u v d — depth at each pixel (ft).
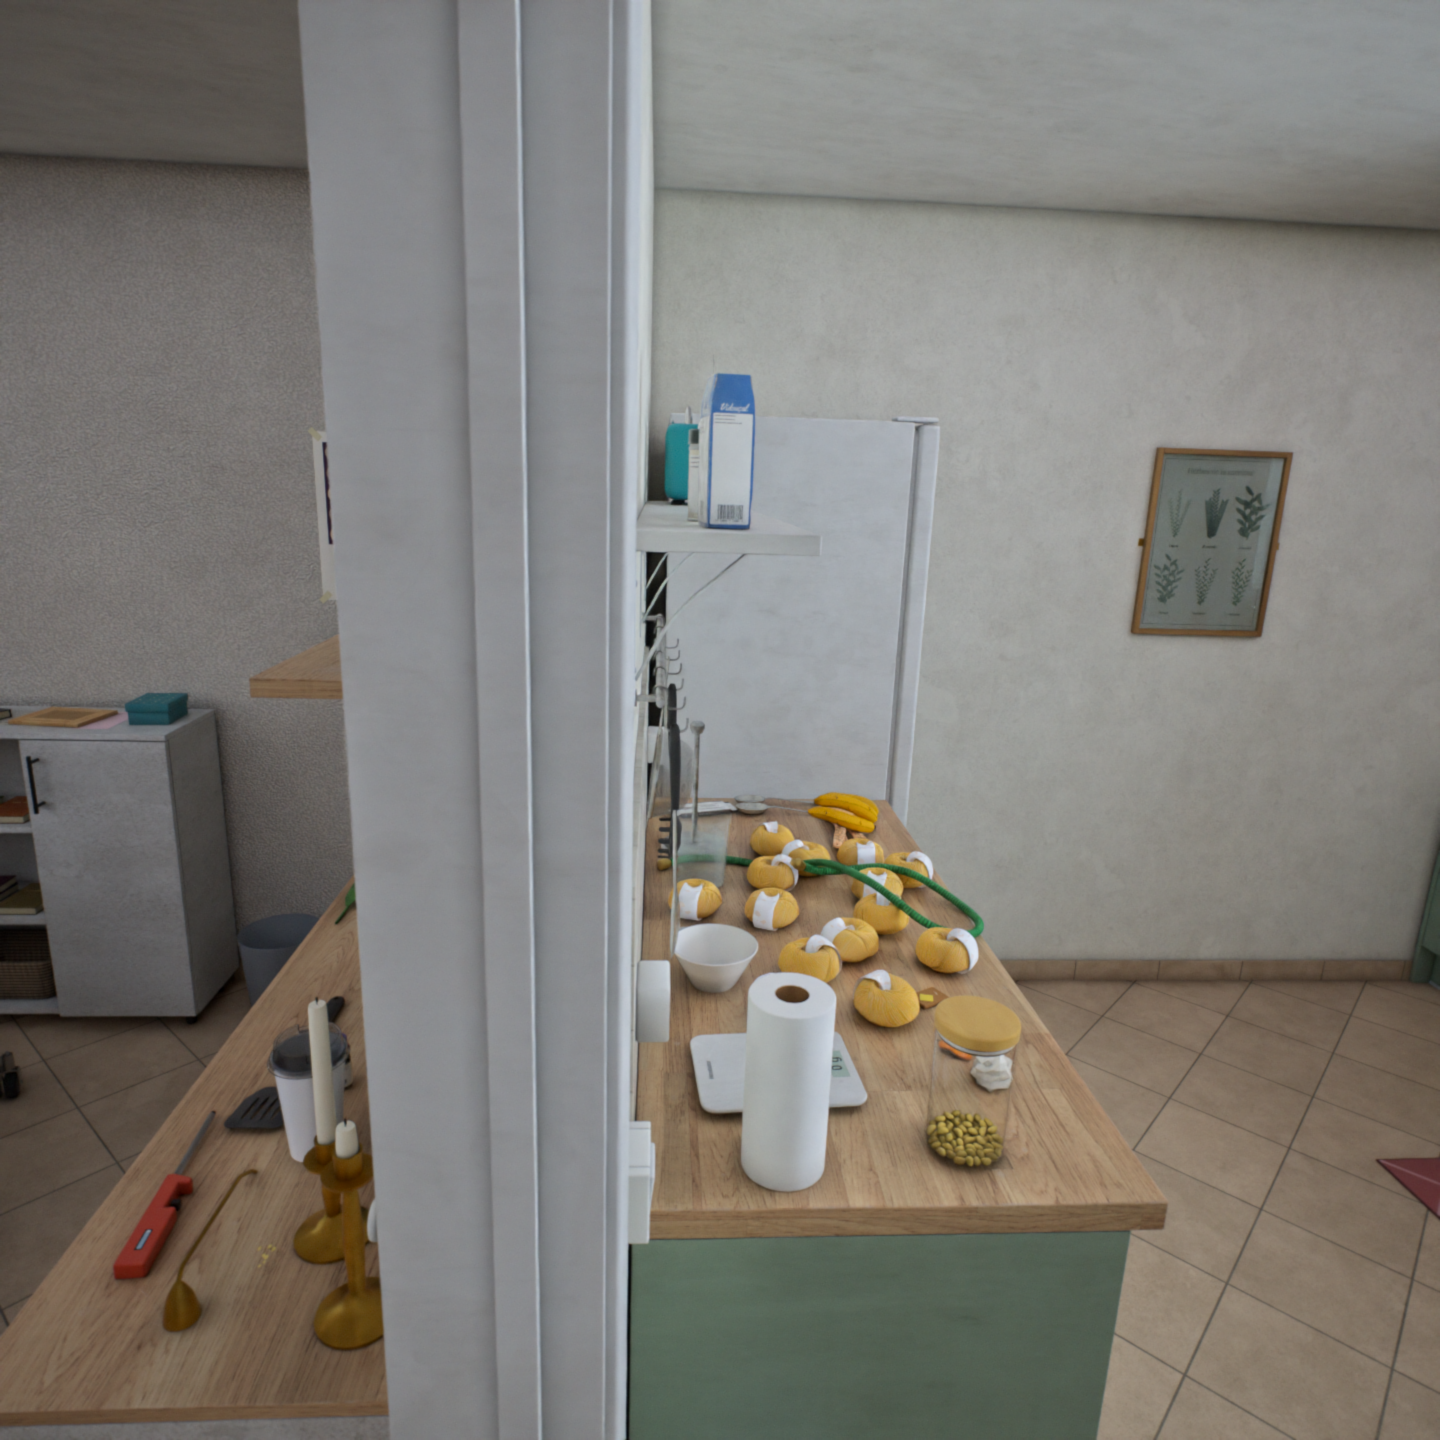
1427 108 6.535
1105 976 11.262
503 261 1.578
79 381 9.064
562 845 1.877
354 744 1.802
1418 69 5.950
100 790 8.938
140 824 9.040
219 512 9.429
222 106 7.250
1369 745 10.771
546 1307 2.144
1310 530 10.123
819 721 8.032
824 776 8.154
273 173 8.733
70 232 8.753
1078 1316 3.735
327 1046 3.426
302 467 9.372
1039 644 10.254
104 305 8.917
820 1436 3.807
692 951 5.191
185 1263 3.268
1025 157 7.772
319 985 5.368
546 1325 2.156
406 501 1.700
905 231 9.169
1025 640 10.234
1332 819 10.970
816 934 5.672
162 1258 3.499
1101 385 9.629
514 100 1.522
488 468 1.657
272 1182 3.887
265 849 10.306
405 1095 1.992
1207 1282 6.998
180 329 9.005
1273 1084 9.382
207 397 9.165
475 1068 1.986
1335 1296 6.913
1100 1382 3.824
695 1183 3.639
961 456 9.720
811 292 9.253
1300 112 6.676
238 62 6.441
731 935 5.235
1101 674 10.378
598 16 1.534
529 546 1.732
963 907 6.004
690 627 7.772
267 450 9.314
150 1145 4.073
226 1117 4.262
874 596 7.798
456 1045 1.970
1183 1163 8.232
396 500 1.699
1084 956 11.215
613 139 1.596
